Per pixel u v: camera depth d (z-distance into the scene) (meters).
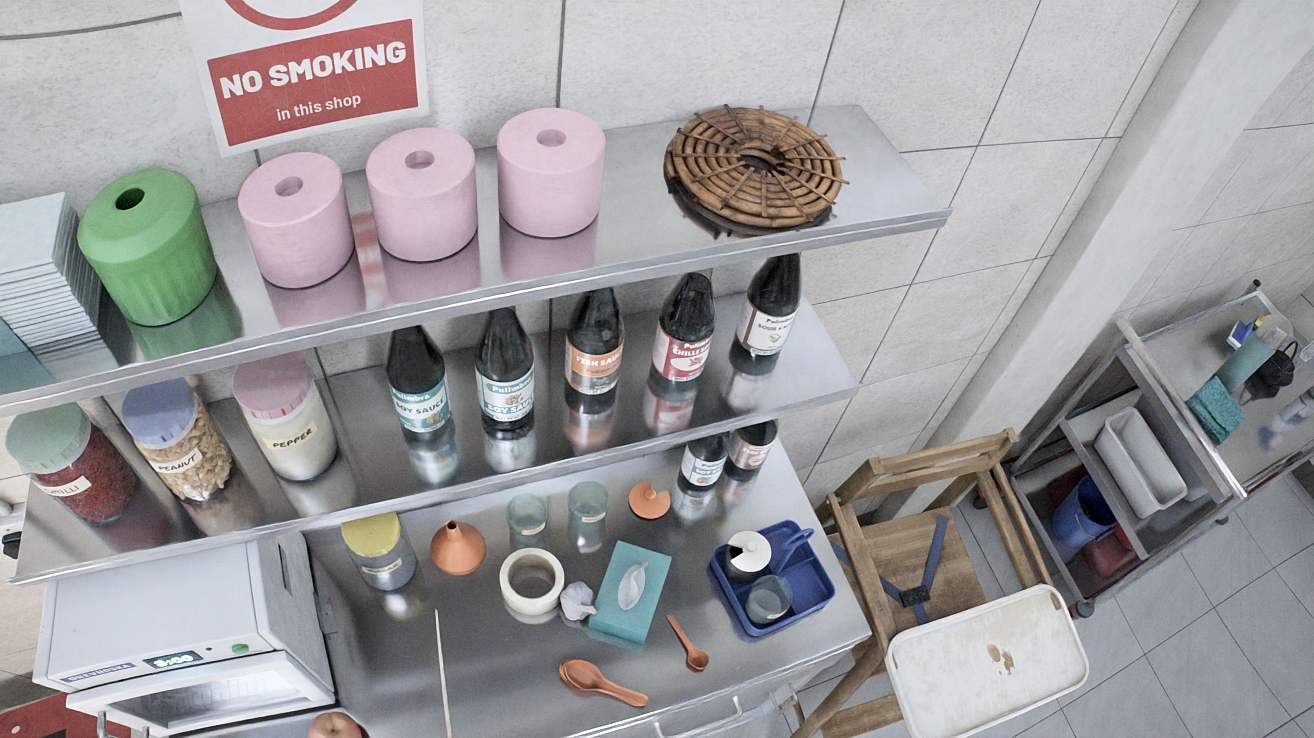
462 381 0.985
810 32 0.807
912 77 0.910
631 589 1.173
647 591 1.196
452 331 0.993
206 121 0.627
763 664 1.191
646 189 0.764
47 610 0.763
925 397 1.708
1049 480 2.228
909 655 1.333
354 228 0.690
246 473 0.861
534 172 0.648
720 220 0.750
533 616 1.196
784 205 0.744
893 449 1.891
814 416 1.568
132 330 0.589
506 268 0.681
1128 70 1.031
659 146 0.808
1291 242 1.962
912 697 1.282
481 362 0.860
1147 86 1.079
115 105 0.571
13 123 0.544
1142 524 1.794
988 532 2.341
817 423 1.600
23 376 0.543
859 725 1.667
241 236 0.668
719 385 1.030
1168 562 2.325
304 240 0.601
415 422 0.889
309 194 0.602
